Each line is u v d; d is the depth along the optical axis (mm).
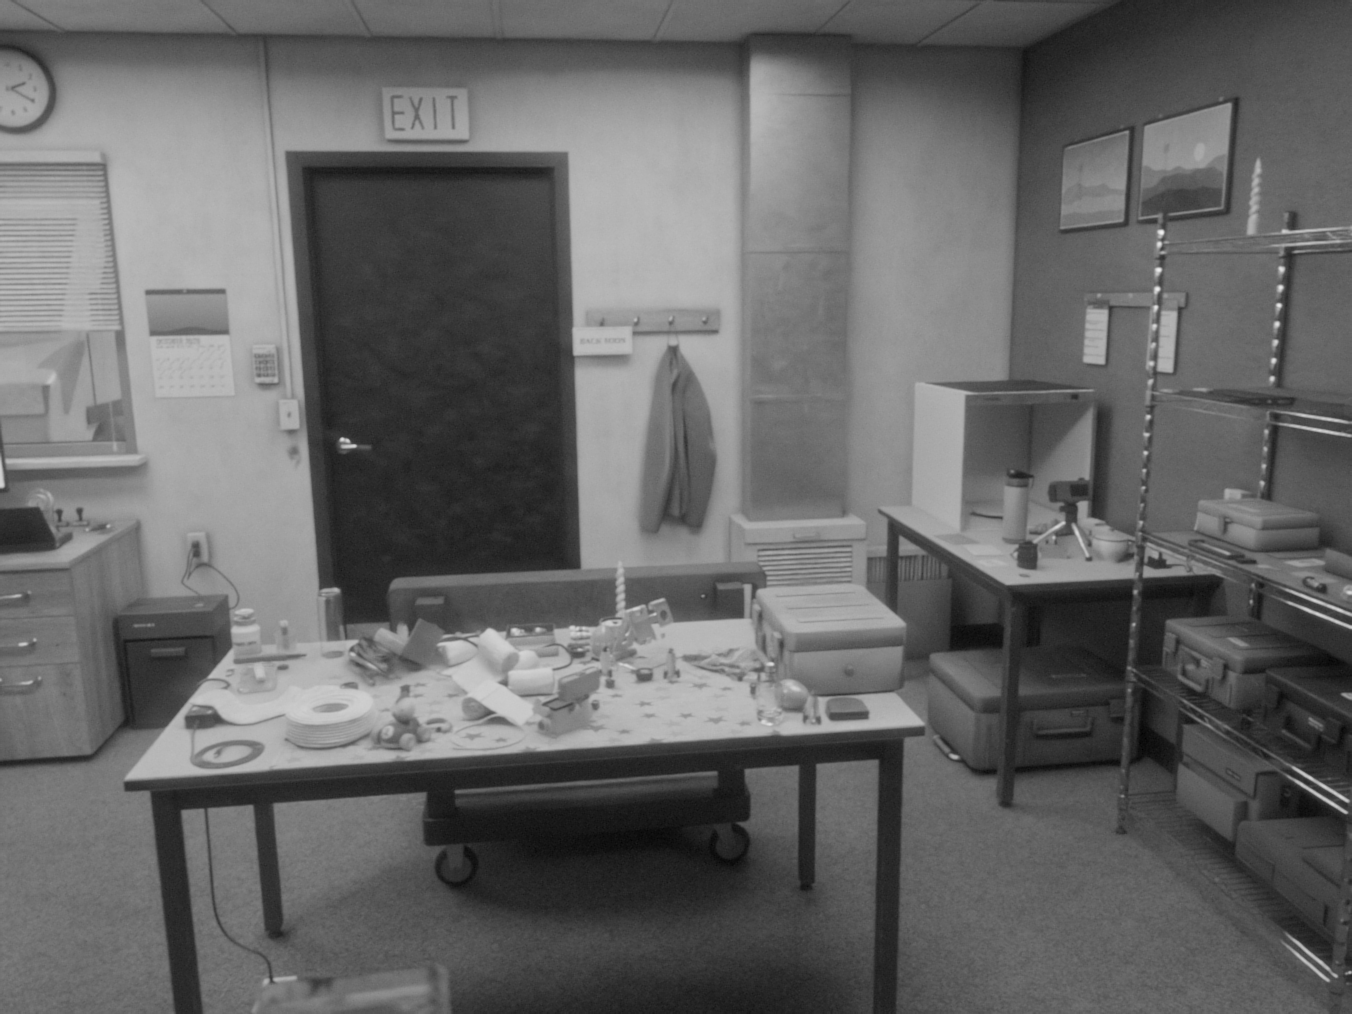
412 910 2864
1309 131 2870
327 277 4338
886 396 4659
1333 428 2825
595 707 2210
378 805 3459
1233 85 3166
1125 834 3208
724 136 4366
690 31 4104
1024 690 3588
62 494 4276
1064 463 4117
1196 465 3413
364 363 4419
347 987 862
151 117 4070
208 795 2001
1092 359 3983
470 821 2884
